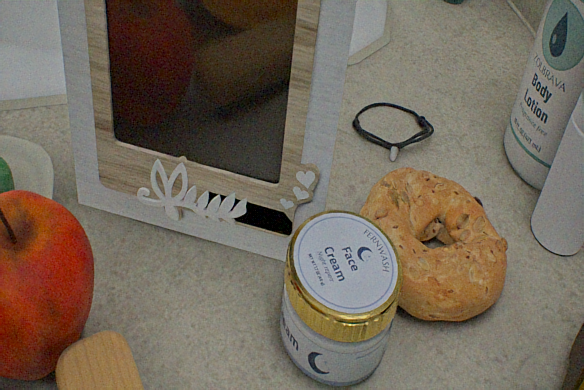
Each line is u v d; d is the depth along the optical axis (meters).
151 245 0.406
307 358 0.351
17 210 0.319
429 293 0.376
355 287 0.339
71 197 0.423
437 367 0.375
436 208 0.418
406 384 0.366
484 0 0.630
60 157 0.444
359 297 0.335
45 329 0.305
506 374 0.377
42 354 0.312
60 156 0.444
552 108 0.440
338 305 0.331
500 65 0.566
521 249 0.437
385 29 0.575
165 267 0.397
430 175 0.430
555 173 0.419
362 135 0.491
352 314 0.329
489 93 0.540
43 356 0.313
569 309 0.411
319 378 0.355
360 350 0.342
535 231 0.443
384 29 0.574
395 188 0.412
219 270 0.400
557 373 0.381
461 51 0.573
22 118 0.463
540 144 0.455
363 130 0.482
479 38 0.588
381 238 0.361
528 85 0.456
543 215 0.434
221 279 0.396
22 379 0.328
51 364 0.323
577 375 0.313
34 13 0.777
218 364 0.361
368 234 0.362
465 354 0.382
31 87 0.472
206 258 0.405
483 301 0.382
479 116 0.520
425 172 0.429
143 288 0.386
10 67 0.479
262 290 0.394
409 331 0.388
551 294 0.417
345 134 0.489
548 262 0.433
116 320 0.371
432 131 0.487
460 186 0.432
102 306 0.376
